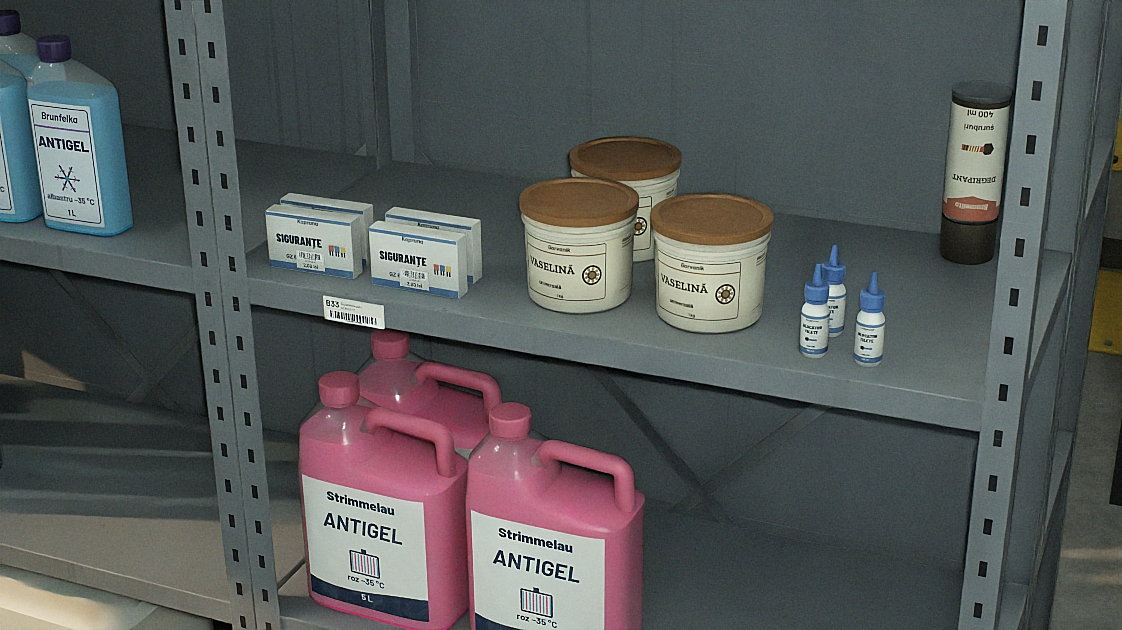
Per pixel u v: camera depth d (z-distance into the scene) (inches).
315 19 89.31
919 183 79.82
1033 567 83.07
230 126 72.54
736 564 86.91
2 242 80.65
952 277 74.70
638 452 92.12
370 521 80.01
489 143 88.14
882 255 77.06
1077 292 95.87
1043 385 80.31
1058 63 57.78
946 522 86.39
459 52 86.71
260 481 80.02
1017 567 84.69
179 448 98.63
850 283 74.22
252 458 79.62
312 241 75.18
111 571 86.88
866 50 78.28
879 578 85.57
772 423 88.11
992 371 63.22
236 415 78.97
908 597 84.00
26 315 106.25
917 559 87.89
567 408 92.81
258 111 93.08
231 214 74.40
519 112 86.73
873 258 76.75
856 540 88.91
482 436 83.13
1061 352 78.10
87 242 79.55
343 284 74.72
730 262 68.13
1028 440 81.73
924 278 74.64
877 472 86.82
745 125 82.13
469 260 74.19
